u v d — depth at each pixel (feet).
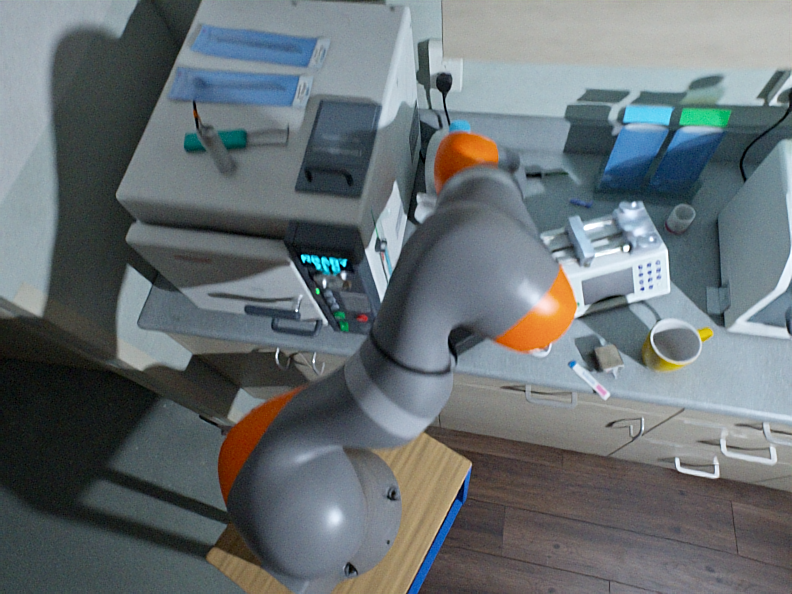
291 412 2.368
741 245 3.692
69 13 3.356
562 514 6.088
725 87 3.843
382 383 2.140
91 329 3.764
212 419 6.218
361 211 2.859
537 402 4.070
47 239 3.335
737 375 3.674
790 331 3.467
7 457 6.910
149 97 4.088
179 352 4.855
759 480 5.548
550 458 6.340
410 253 2.037
